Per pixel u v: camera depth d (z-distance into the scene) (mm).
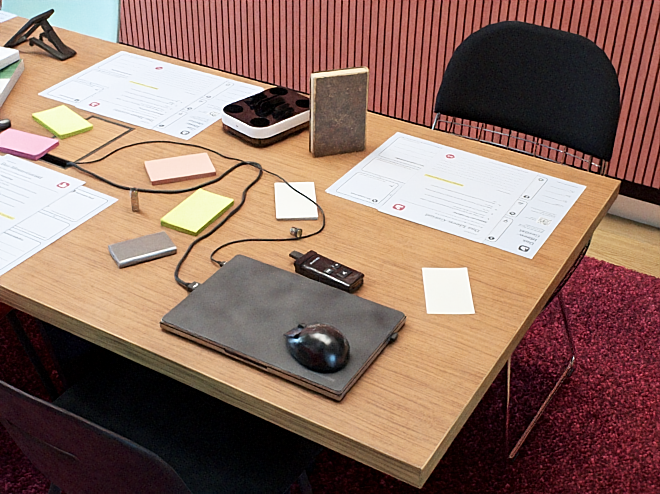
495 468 2252
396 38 3200
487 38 2262
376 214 1791
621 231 3151
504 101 2294
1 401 1317
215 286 1559
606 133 2148
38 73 2285
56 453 1362
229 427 1720
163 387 1797
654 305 2788
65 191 1833
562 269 1671
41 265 1633
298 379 1388
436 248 1701
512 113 2295
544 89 2238
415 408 1362
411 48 3189
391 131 2072
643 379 2522
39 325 1758
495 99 2302
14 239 1695
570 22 2874
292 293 1548
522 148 3156
